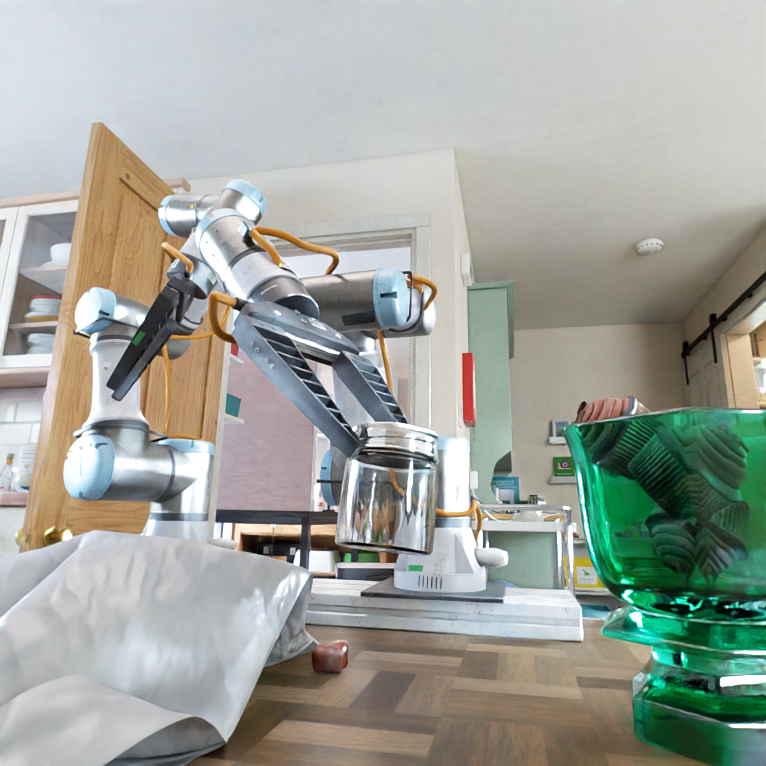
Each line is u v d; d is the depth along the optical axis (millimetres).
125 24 1791
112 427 776
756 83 1981
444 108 2131
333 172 2464
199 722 310
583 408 468
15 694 296
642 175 2521
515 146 2340
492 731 377
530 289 3798
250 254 506
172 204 804
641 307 4082
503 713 412
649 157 2395
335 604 726
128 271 1780
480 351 2803
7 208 2395
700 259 3318
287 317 452
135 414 811
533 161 2436
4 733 252
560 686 481
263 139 2328
